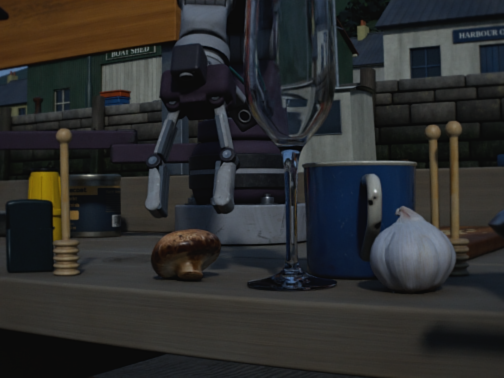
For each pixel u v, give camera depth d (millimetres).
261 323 423
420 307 378
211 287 476
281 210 879
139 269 595
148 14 1181
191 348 447
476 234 735
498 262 603
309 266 533
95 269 595
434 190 551
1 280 535
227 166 536
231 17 880
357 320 393
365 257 500
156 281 511
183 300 450
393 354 383
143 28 1185
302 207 908
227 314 434
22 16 1332
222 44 585
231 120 898
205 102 563
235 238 865
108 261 675
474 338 361
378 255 429
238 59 930
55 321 506
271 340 419
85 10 1251
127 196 1216
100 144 957
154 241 968
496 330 355
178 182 1164
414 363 377
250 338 426
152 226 1190
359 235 503
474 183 931
